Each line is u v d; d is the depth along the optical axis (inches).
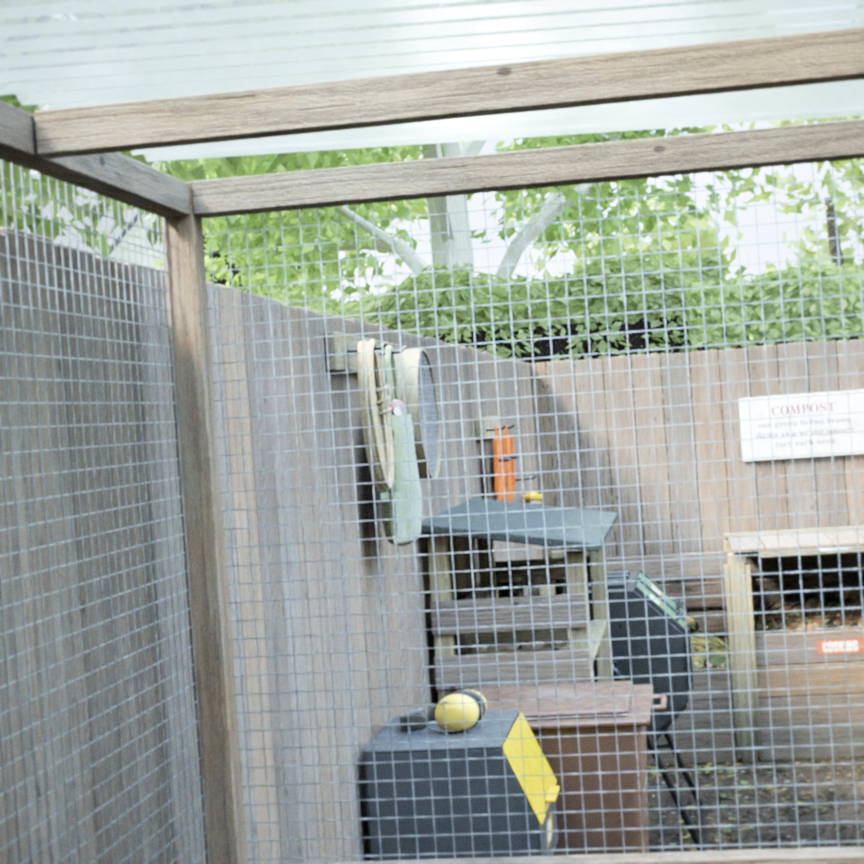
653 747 223.02
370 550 148.68
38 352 74.81
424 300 375.73
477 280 379.74
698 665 284.98
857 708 279.02
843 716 279.39
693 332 362.17
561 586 193.51
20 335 72.89
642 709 154.63
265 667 110.08
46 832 72.00
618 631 225.85
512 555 265.18
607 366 315.95
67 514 76.95
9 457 70.81
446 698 140.47
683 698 224.71
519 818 133.67
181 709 91.77
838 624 282.57
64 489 76.80
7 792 68.28
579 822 151.49
